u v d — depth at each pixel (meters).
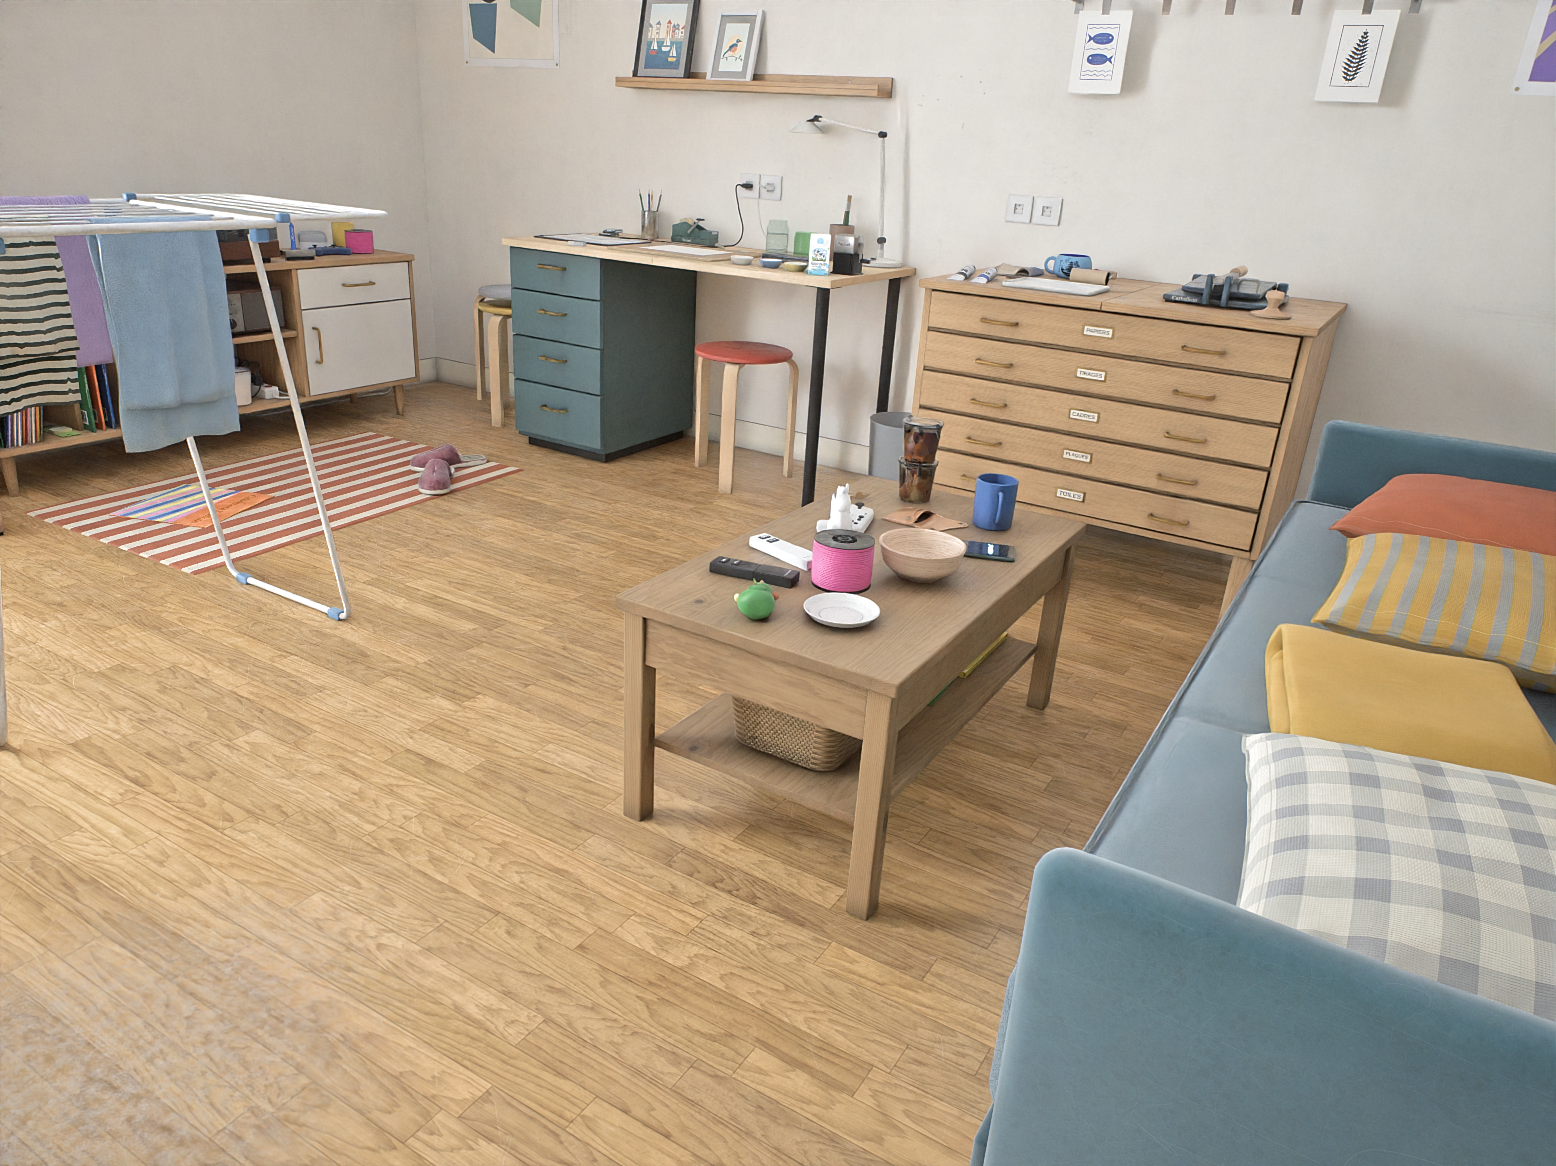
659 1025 1.455
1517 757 1.217
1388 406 3.021
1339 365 3.054
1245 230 3.076
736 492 3.664
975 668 2.175
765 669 1.634
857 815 1.618
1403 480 2.155
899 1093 1.373
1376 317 2.972
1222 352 2.585
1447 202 2.813
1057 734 2.252
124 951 1.525
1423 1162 0.738
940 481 3.101
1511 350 2.836
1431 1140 0.731
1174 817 1.199
